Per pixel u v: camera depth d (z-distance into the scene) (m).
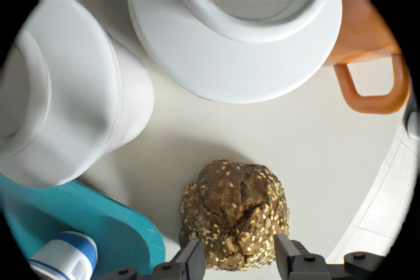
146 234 0.166
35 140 0.076
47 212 0.179
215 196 0.156
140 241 0.182
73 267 0.143
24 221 0.180
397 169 1.004
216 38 0.071
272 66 0.075
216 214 0.154
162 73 0.163
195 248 0.101
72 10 0.070
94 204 0.159
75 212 0.179
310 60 0.077
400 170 1.006
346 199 0.192
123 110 0.098
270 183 0.157
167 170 0.179
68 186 0.155
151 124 0.170
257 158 0.179
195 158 0.177
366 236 1.082
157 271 0.075
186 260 0.086
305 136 0.177
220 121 0.172
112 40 0.097
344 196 0.191
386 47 0.085
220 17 0.057
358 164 0.185
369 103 0.118
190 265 0.087
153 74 0.163
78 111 0.076
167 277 0.069
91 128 0.079
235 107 0.170
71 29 0.070
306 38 0.073
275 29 0.059
